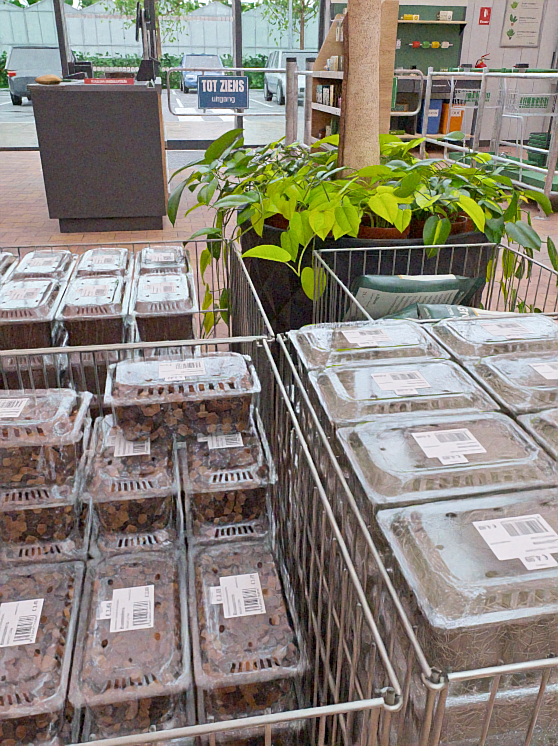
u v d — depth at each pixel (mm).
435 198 1414
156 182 4031
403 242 1481
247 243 1733
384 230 1501
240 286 1343
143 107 3829
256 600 716
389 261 1512
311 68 6095
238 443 854
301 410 844
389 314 1330
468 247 1560
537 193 1746
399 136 7840
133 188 4024
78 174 3932
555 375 785
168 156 7590
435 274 1470
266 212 1534
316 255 1365
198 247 3801
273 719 392
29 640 664
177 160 7274
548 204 1768
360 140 1631
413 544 546
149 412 827
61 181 3933
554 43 8398
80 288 1169
